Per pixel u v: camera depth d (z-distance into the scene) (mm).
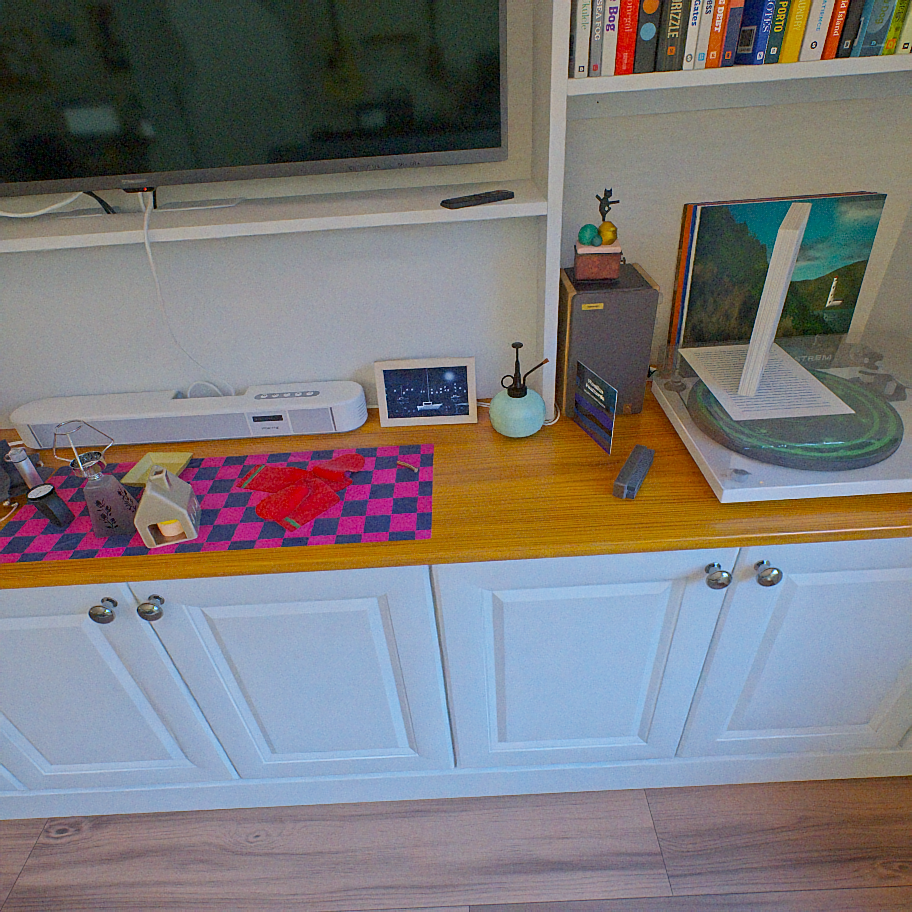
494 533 798
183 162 854
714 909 1032
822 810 1151
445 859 1122
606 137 943
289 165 858
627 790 1205
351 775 1163
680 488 852
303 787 1174
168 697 985
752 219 985
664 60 734
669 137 945
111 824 1214
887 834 1110
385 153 852
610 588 854
